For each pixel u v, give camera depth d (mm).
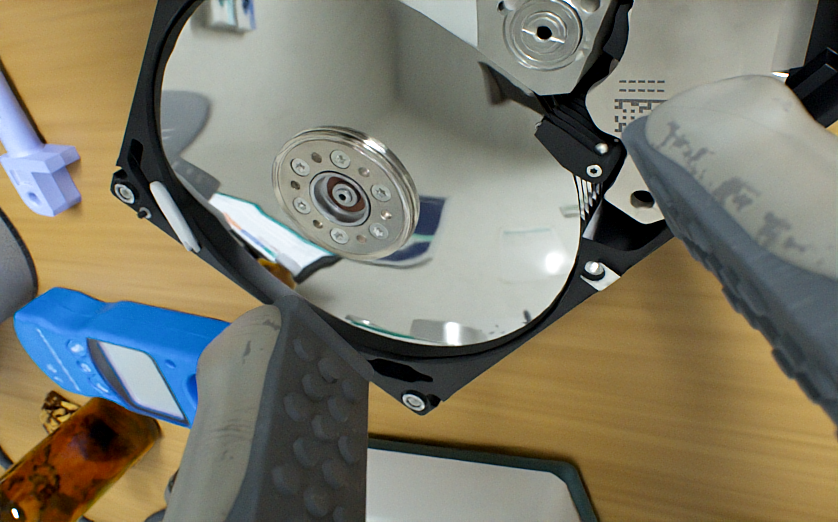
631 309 158
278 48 128
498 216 130
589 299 161
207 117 147
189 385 237
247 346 69
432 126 124
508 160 121
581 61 103
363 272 156
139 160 170
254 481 55
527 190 123
